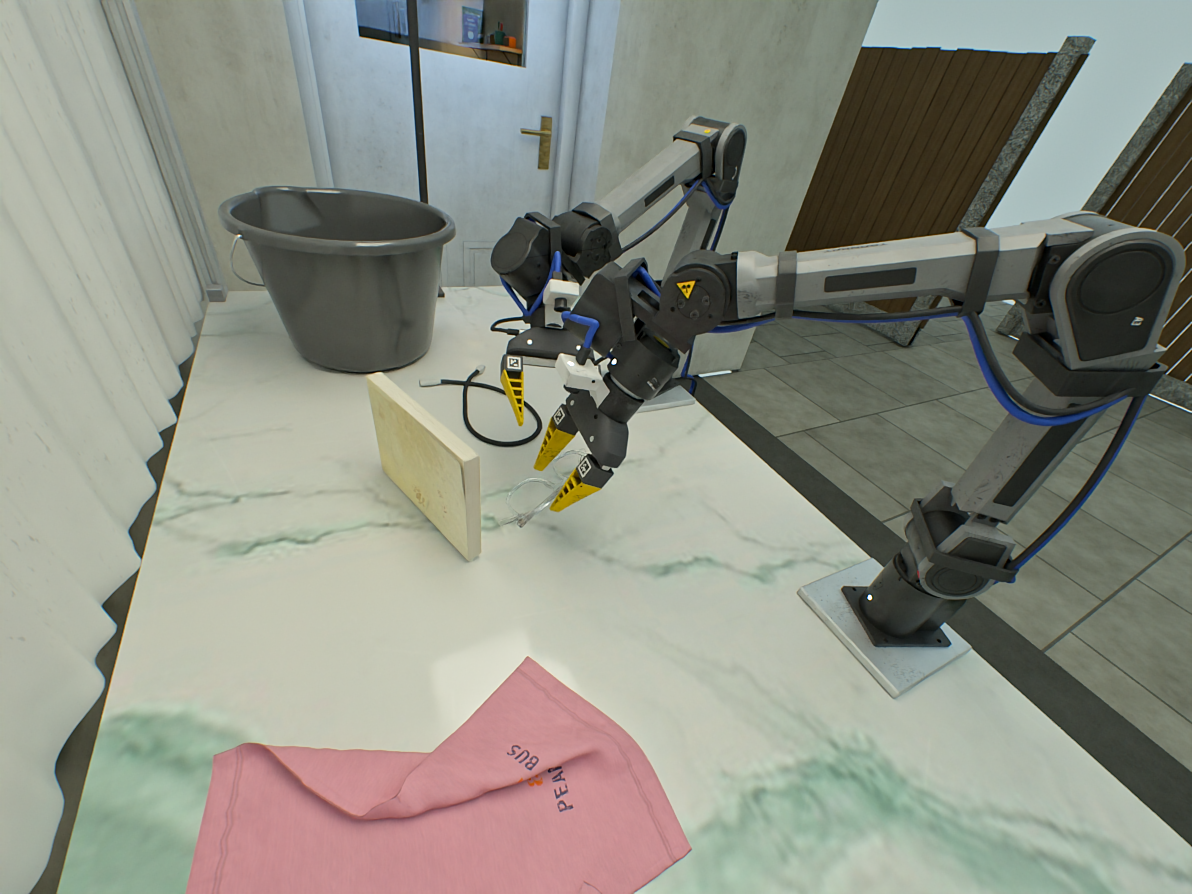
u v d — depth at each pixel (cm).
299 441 69.0
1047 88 264.5
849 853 39.3
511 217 194.6
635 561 60.5
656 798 40.2
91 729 47.1
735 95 180.5
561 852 36.5
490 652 48.3
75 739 44.6
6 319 39.8
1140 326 31.7
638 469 75.3
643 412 89.0
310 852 34.4
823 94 197.3
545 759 39.6
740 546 65.2
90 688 39.4
